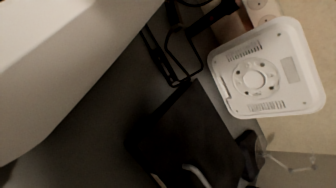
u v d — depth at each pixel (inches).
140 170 9.89
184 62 14.48
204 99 12.04
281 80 12.38
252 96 14.63
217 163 11.52
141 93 11.03
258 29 12.30
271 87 13.08
